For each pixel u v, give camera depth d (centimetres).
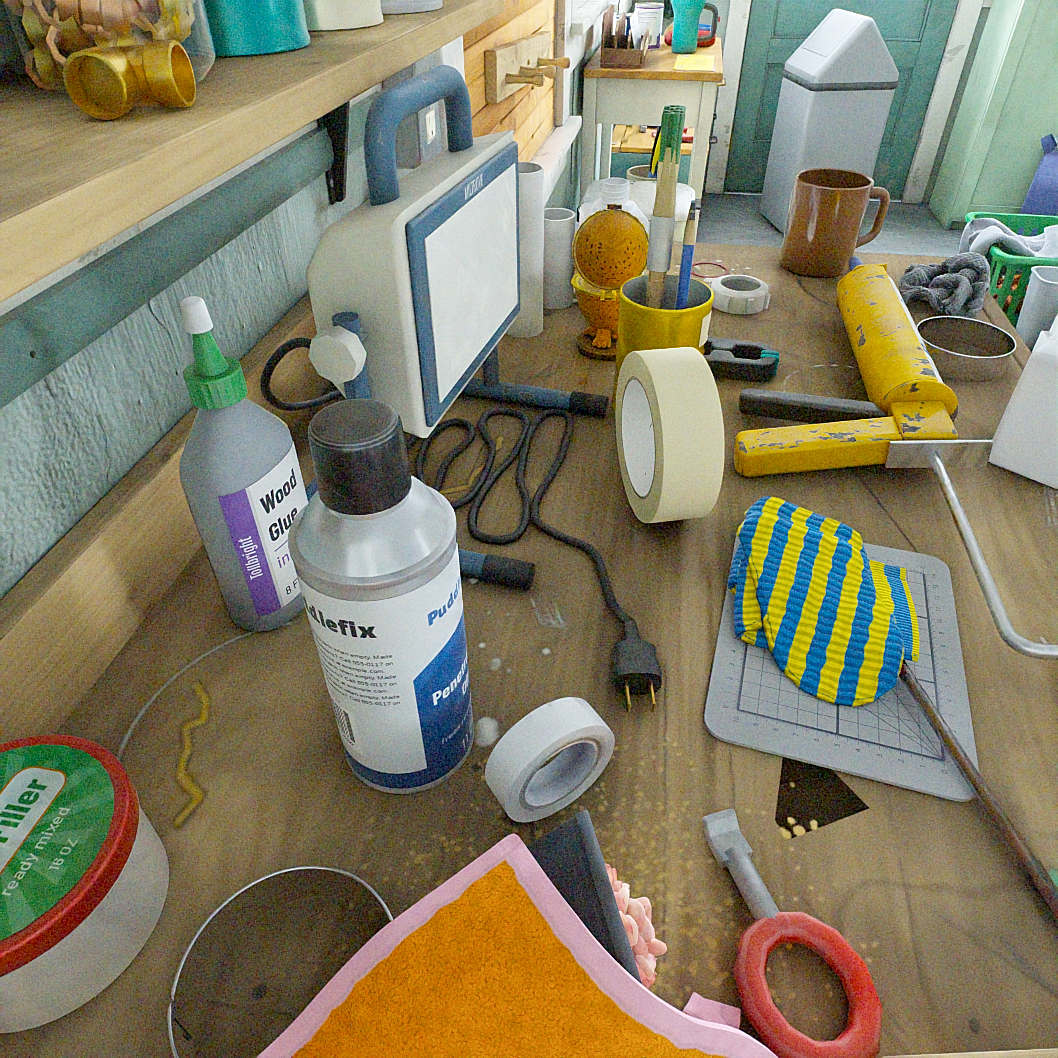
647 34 219.2
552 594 47.1
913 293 77.6
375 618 28.9
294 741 39.0
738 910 32.4
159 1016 29.4
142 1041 28.8
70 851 28.4
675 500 46.8
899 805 36.2
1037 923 32.0
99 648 41.7
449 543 29.5
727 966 30.8
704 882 33.4
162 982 30.3
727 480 56.1
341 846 34.7
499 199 48.1
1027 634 44.4
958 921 32.1
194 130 26.9
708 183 402.2
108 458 43.8
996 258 264.3
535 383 67.3
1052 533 51.4
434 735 34.6
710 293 58.2
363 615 28.8
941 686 41.2
